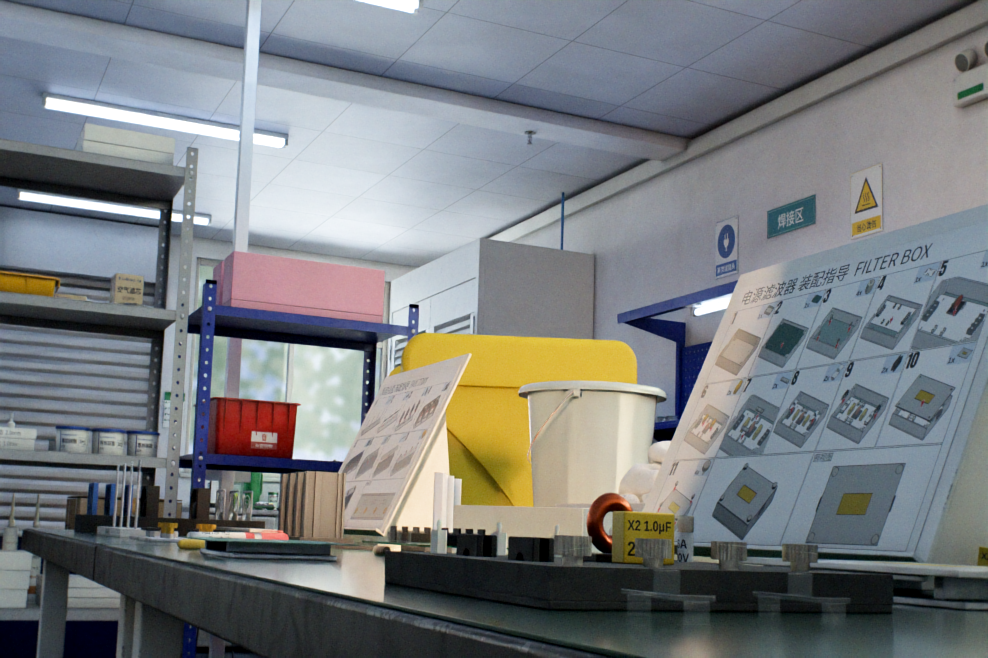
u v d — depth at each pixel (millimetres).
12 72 6017
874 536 1008
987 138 4714
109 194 4497
